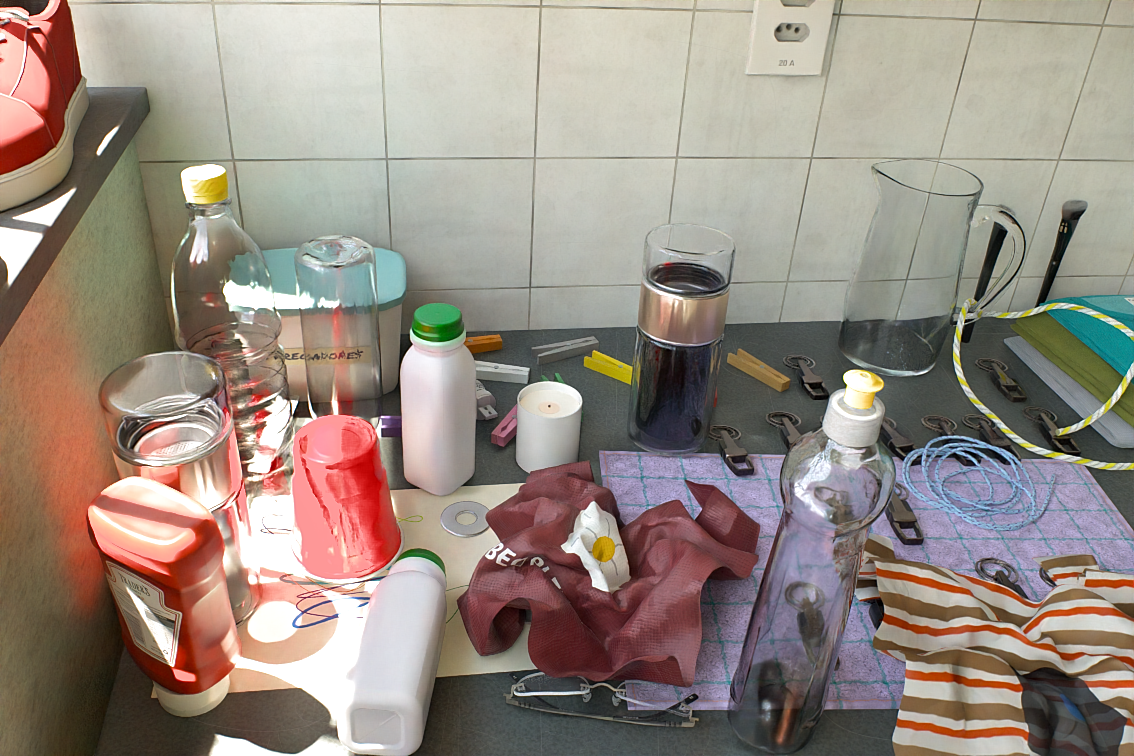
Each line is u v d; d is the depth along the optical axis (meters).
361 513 0.736
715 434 0.936
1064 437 0.956
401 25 0.899
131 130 0.839
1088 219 1.133
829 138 1.027
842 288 1.136
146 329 0.940
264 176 0.960
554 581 0.712
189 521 0.567
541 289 1.078
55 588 0.674
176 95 0.903
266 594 0.742
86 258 0.769
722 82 0.975
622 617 0.713
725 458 0.898
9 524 0.601
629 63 0.951
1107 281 1.188
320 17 0.884
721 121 0.999
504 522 0.767
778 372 1.028
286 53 0.897
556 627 0.660
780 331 1.123
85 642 0.729
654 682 0.687
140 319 0.920
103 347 0.805
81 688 0.715
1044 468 0.922
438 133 0.962
